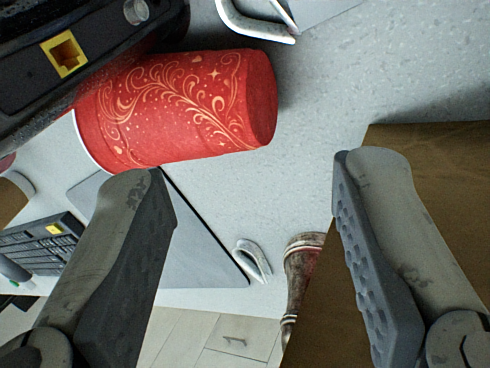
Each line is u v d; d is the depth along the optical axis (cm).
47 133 40.4
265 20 19.4
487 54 15.8
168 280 50.0
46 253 65.7
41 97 14.7
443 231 13.5
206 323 216.8
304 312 12.9
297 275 28.1
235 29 19.3
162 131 19.6
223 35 21.2
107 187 7.1
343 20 17.5
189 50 23.2
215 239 36.5
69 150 40.5
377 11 16.5
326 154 23.0
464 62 16.3
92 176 40.9
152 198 7.0
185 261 43.3
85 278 5.5
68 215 52.4
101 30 16.8
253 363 172.2
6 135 13.7
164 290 54.6
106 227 6.3
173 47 23.7
